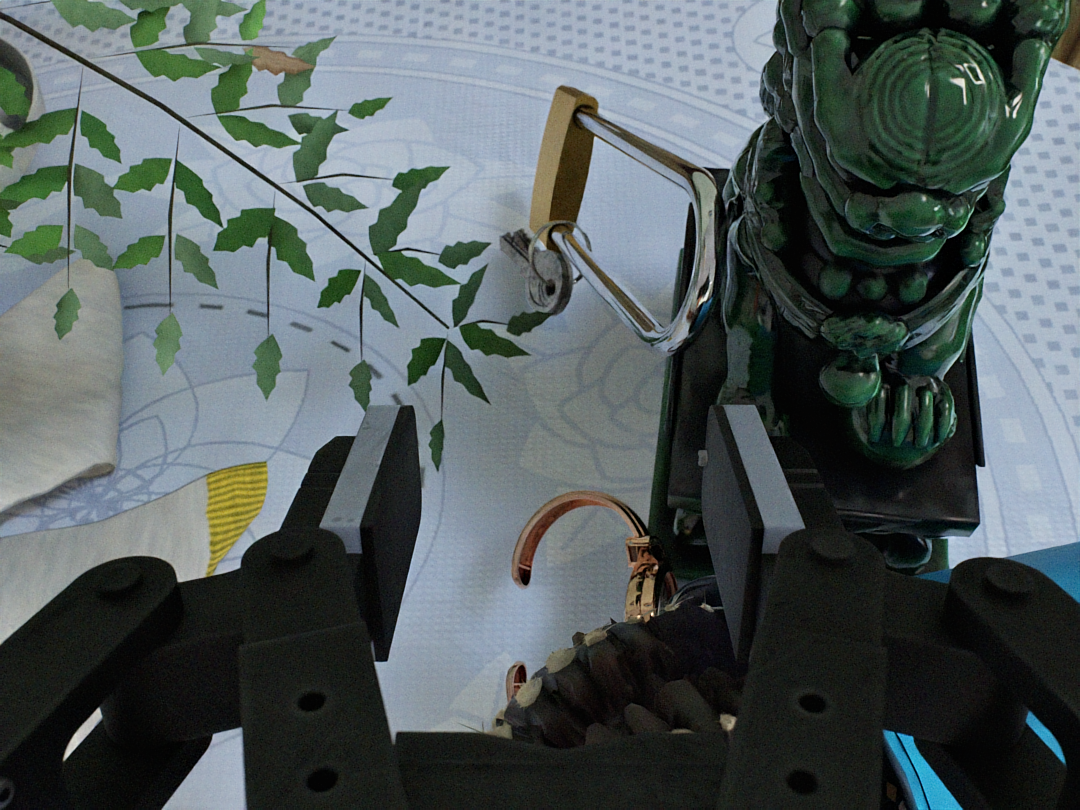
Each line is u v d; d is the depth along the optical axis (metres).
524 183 0.354
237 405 0.311
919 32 0.138
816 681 0.083
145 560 0.108
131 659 0.097
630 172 0.352
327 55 0.403
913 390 0.196
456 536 0.280
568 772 0.082
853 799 0.071
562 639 0.261
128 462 0.303
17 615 0.263
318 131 0.245
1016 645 0.094
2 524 0.294
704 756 0.084
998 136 0.137
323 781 0.075
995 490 0.274
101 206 0.214
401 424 0.140
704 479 0.154
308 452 0.299
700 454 0.151
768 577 0.113
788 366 0.205
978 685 0.102
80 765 0.105
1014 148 0.138
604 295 0.246
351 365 0.316
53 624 0.098
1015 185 0.334
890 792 0.144
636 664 0.159
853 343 0.173
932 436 0.198
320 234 0.348
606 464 0.289
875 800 0.071
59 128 0.215
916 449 0.198
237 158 0.233
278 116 0.385
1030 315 0.305
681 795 0.079
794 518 0.117
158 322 0.332
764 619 0.098
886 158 0.139
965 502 0.204
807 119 0.153
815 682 0.083
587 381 0.305
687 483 0.211
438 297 0.328
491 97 0.380
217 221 0.229
